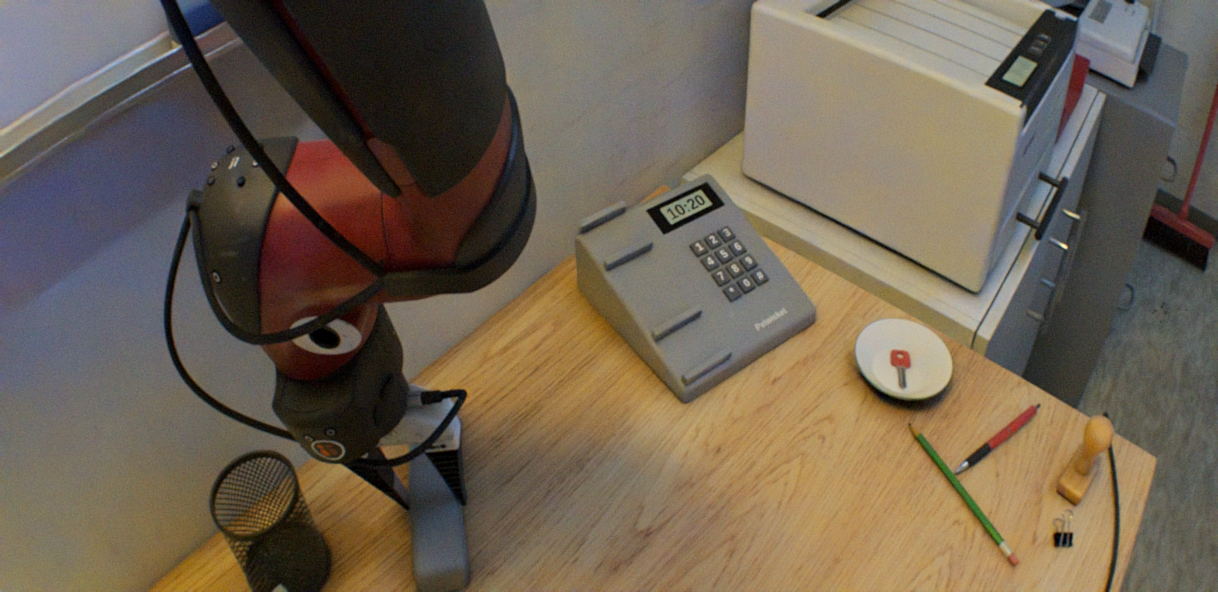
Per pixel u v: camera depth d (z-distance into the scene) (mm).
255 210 399
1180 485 1530
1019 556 644
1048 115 935
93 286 509
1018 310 1053
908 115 865
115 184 499
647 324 817
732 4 1050
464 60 293
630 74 936
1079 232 1146
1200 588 1328
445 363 840
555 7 798
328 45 242
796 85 956
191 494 646
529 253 913
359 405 482
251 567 650
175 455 619
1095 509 670
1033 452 728
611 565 665
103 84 450
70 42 422
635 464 743
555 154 885
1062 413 761
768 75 978
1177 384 1758
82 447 537
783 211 1040
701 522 695
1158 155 1318
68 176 464
